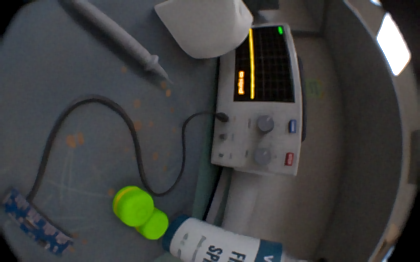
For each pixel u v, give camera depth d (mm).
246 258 89
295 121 165
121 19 72
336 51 247
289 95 172
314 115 345
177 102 155
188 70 166
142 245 112
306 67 368
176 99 152
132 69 97
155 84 122
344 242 117
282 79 177
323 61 328
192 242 117
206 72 208
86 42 56
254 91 201
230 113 222
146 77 111
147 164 123
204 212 256
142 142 116
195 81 183
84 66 61
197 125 199
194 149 197
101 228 75
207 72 211
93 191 74
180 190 174
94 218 71
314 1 226
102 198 80
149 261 117
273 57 183
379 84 84
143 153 118
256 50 199
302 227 295
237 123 215
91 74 67
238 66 216
